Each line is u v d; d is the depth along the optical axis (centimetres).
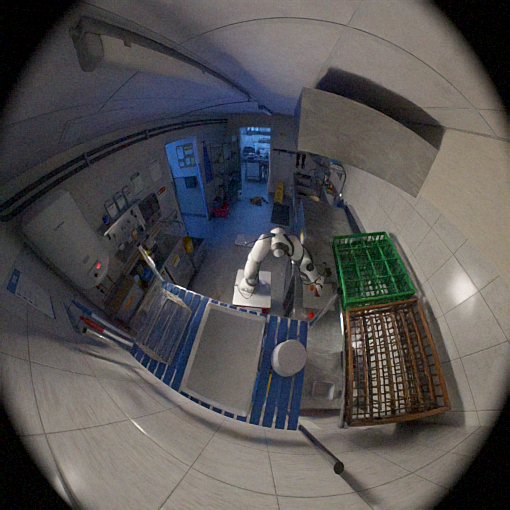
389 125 33.3
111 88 20.7
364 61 17.6
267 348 52.2
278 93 89.4
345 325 58.8
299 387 40.8
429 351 26.6
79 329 27.1
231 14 10.9
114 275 114.9
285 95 92.5
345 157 54.7
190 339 52.9
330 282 149.6
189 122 184.2
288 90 76.6
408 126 40.4
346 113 39.9
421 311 34.1
